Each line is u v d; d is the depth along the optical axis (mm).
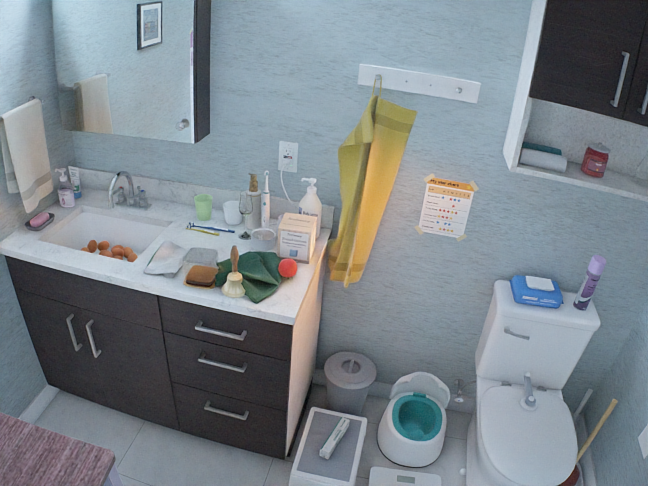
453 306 1936
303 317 1632
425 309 1973
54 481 755
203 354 1585
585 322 1601
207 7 1517
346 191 1755
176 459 1866
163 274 1527
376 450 1998
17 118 1475
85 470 790
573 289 1775
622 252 1649
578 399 2042
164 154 1878
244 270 1556
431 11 1409
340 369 2018
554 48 1192
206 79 1651
